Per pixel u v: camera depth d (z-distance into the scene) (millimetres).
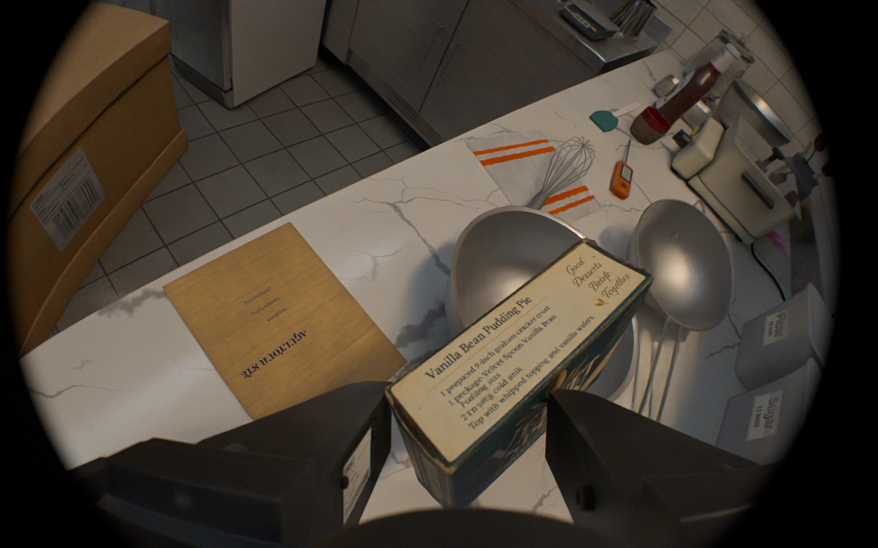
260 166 1433
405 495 272
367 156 1668
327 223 374
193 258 1158
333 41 1682
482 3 1121
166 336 268
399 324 345
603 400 111
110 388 236
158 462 54
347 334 318
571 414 100
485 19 1143
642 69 1057
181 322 278
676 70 1242
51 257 820
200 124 1432
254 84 1526
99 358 242
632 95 891
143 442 60
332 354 305
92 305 970
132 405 236
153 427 235
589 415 98
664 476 53
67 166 776
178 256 1142
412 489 276
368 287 353
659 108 819
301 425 90
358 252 369
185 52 1350
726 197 682
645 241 521
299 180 1466
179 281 289
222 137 1438
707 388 451
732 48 673
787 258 791
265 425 89
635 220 586
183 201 1242
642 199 630
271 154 1482
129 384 242
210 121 1457
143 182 1133
